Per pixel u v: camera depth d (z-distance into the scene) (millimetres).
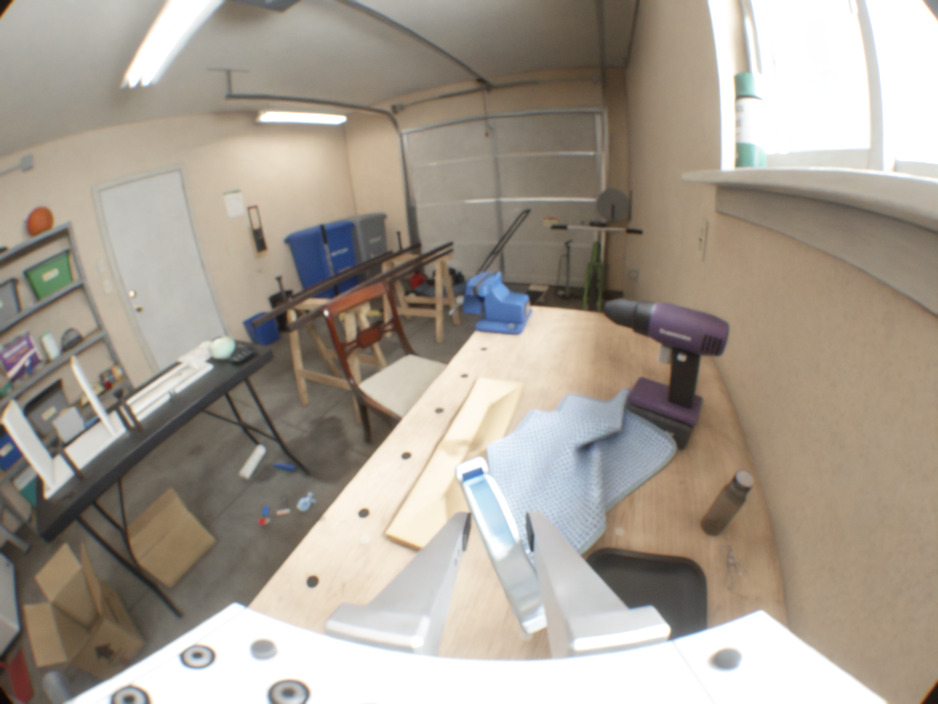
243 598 891
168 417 826
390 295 1603
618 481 401
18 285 814
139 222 1759
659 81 1018
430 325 3100
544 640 237
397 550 346
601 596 70
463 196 3705
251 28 1060
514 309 836
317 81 2262
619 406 484
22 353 826
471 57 2294
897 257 108
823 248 225
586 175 3047
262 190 2926
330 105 2476
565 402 569
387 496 422
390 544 354
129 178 1539
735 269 527
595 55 2121
